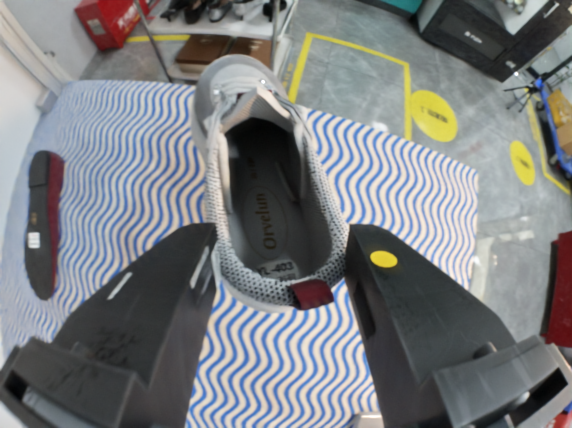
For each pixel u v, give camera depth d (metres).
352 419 0.301
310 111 0.374
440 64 1.518
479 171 1.382
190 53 0.962
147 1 1.292
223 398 0.290
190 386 0.058
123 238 0.313
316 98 1.324
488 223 1.327
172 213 0.327
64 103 0.333
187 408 0.052
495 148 1.444
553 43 1.073
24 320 0.254
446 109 1.432
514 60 1.241
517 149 1.488
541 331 1.261
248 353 0.307
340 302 0.331
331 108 1.322
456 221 0.372
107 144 0.331
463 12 1.096
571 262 1.104
